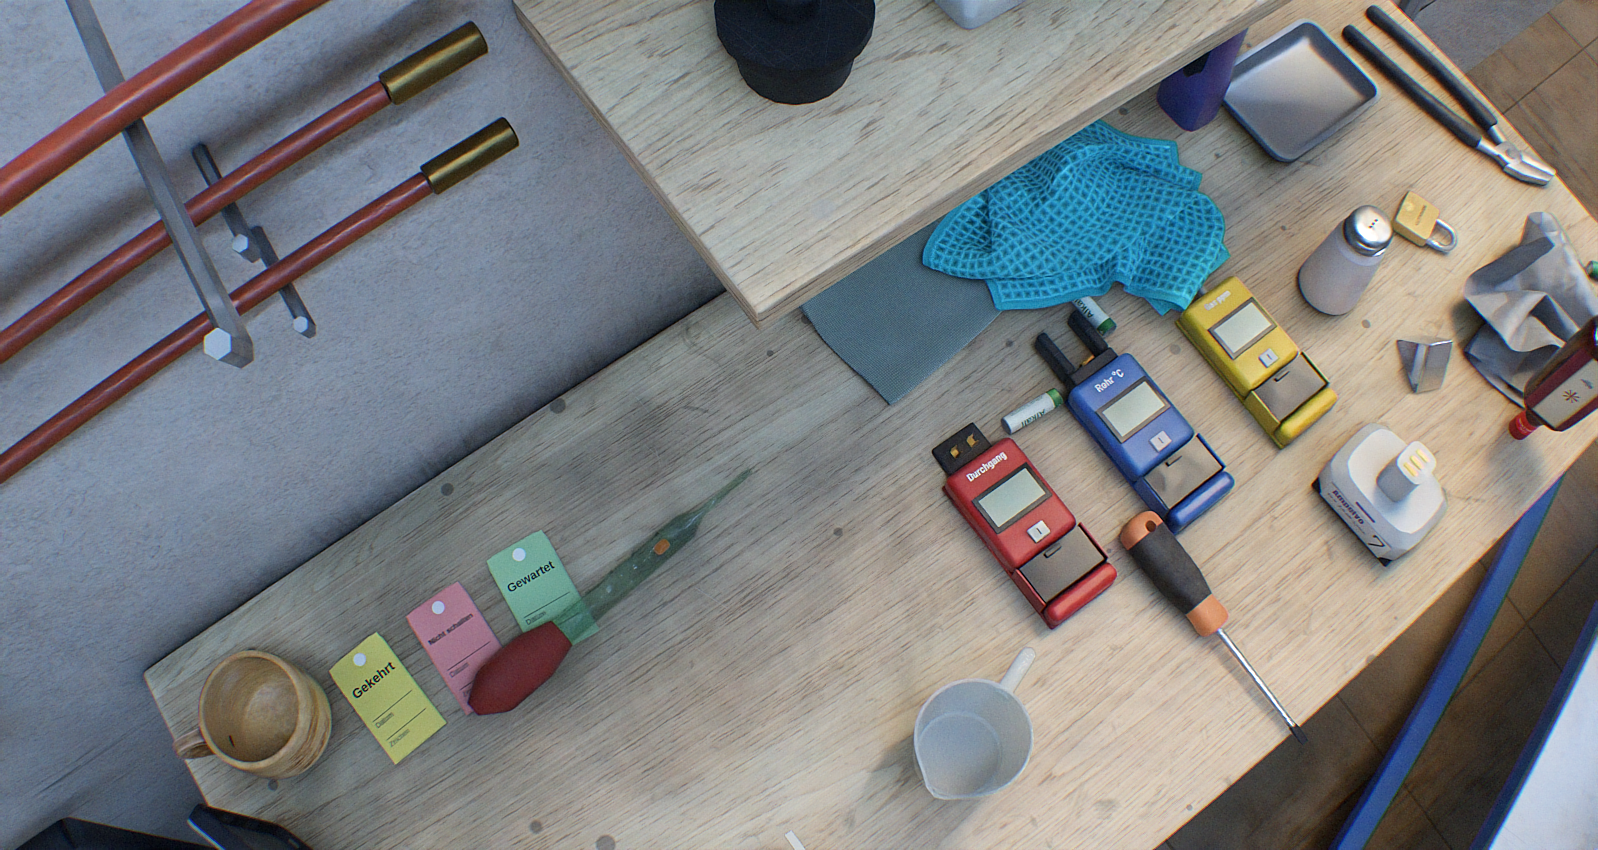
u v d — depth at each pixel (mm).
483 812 910
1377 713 1762
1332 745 1748
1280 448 1002
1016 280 1042
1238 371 1003
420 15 607
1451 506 984
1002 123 599
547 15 626
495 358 927
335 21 574
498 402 982
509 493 1000
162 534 823
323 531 967
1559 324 1009
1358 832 1505
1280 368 1008
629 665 950
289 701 933
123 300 626
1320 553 972
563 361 995
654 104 605
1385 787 1525
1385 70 1133
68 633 837
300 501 910
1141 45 616
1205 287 1057
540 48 639
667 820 908
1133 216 1035
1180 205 1022
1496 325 990
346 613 965
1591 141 2131
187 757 874
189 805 1244
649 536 986
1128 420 986
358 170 671
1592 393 879
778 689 942
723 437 1014
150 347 615
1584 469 1893
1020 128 598
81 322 616
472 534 988
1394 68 1127
